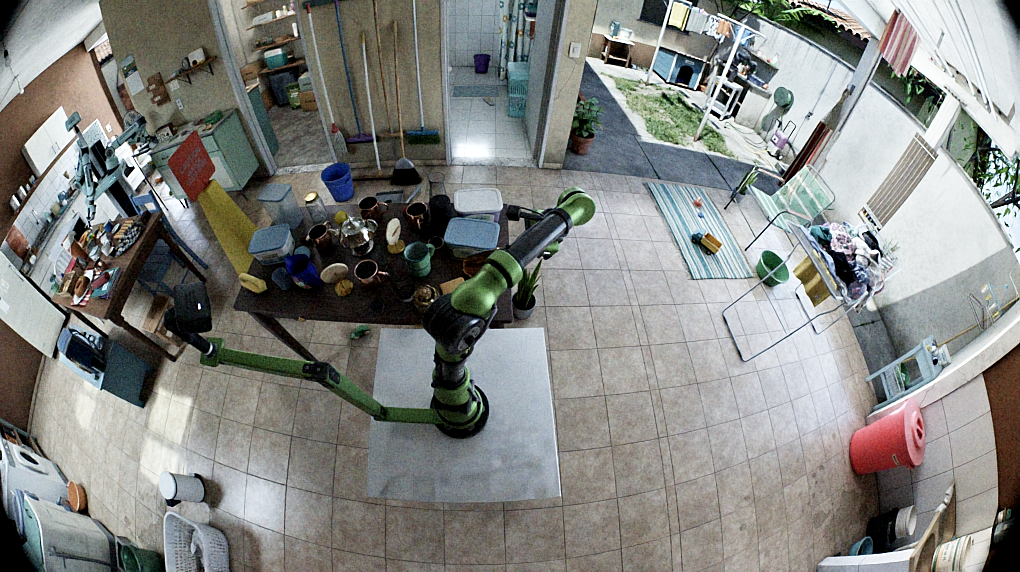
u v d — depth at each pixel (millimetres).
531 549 1172
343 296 1065
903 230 1820
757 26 3636
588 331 1927
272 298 1024
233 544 874
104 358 882
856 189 2538
